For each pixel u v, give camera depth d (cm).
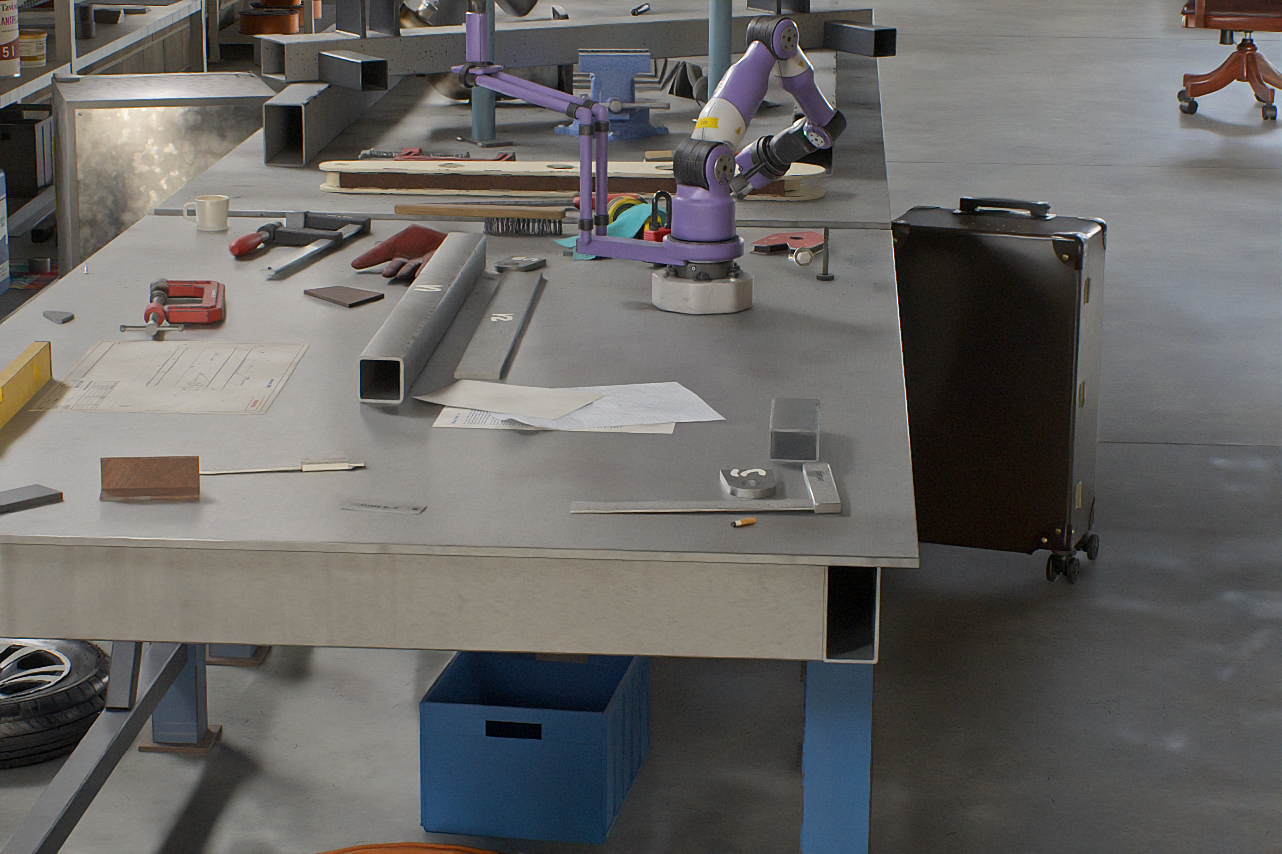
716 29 623.7
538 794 472.3
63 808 429.8
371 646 327.5
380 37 604.9
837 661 324.5
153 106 680.1
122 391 387.8
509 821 474.2
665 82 694.7
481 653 510.0
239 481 344.9
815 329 429.3
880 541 322.9
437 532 324.8
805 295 453.3
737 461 355.7
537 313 438.6
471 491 341.5
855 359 410.3
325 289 451.6
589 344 418.2
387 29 609.0
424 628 326.6
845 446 363.2
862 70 720.9
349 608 326.6
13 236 906.4
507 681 510.4
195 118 683.2
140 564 327.0
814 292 455.6
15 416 374.4
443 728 472.4
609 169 540.4
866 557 317.4
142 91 691.4
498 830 474.9
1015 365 603.0
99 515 330.3
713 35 624.4
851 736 339.0
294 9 1481.6
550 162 547.7
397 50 607.2
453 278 433.2
